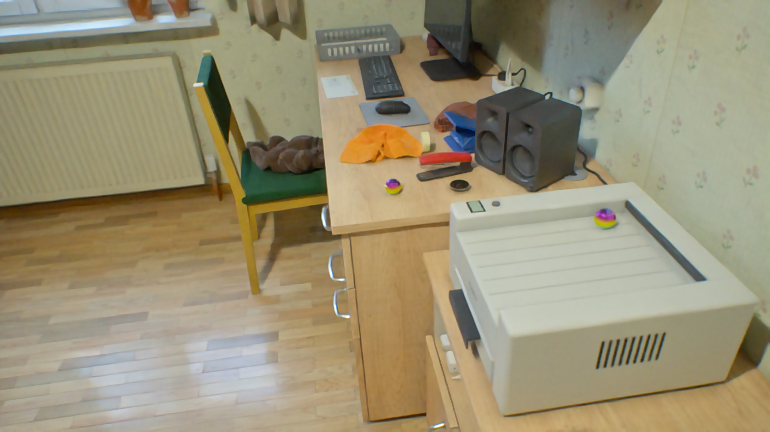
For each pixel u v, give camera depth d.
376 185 1.359
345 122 1.701
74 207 2.757
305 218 2.609
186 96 2.513
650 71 1.146
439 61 2.129
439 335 1.371
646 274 0.915
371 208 1.270
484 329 0.909
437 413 1.329
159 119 2.473
